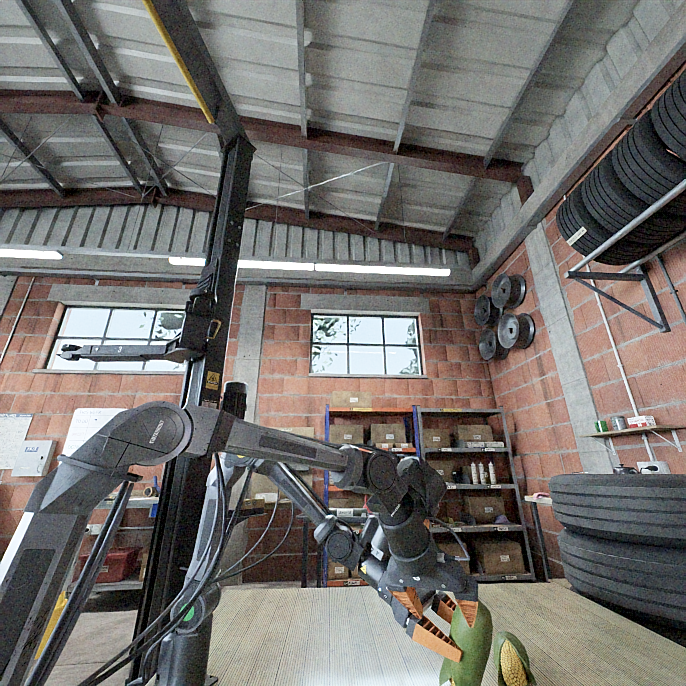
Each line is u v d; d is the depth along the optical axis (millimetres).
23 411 3818
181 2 2147
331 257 5095
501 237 4264
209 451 317
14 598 237
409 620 520
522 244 3850
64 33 3324
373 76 3313
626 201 1895
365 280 4855
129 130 4030
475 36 2932
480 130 3676
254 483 3726
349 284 4674
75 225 4946
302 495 677
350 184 4564
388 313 4772
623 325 2555
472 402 4326
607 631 782
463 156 3972
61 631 184
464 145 3862
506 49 2991
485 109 3499
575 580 1227
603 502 1144
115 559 2925
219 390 2165
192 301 1577
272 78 3457
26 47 3364
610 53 2859
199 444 315
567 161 3154
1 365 3986
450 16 2852
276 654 691
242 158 2860
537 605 929
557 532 3201
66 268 4513
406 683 594
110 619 2638
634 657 675
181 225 5070
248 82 3510
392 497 426
